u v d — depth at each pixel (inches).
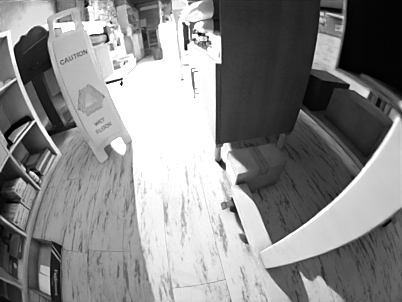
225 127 25.40
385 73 4.21
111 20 77.78
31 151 29.27
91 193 26.31
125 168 31.50
